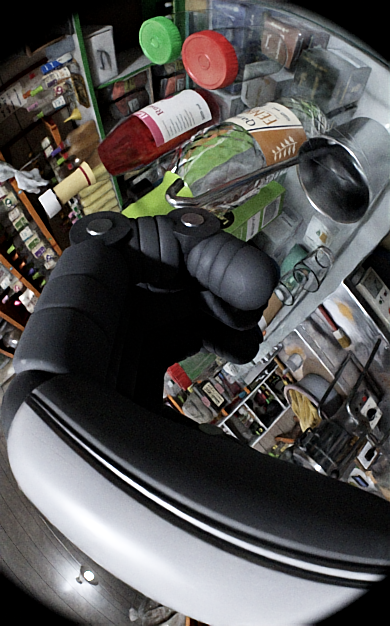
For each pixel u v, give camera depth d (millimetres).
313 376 1092
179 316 136
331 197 238
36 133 1306
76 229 78
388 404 932
